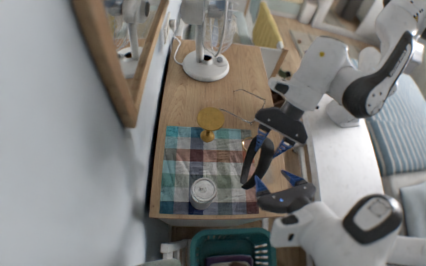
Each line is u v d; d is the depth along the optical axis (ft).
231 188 2.163
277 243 1.096
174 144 2.339
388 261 0.882
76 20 0.610
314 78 1.343
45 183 0.511
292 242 1.094
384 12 1.211
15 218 0.359
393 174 3.974
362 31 10.044
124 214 1.317
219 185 2.165
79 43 0.665
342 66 1.375
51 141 0.551
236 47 3.369
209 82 2.878
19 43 0.360
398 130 4.550
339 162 2.751
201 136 2.323
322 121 3.094
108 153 1.061
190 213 1.978
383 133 4.401
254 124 2.614
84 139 0.784
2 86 0.328
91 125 0.846
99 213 0.911
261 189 1.497
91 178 0.847
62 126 0.615
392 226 0.754
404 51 1.053
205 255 3.050
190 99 2.688
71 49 0.618
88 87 0.791
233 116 2.635
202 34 2.370
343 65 1.371
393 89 2.021
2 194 0.326
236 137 2.484
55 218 0.544
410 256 0.784
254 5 5.575
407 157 4.108
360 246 0.786
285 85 1.425
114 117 1.137
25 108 0.421
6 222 0.323
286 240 1.083
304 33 9.585
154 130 2.500
